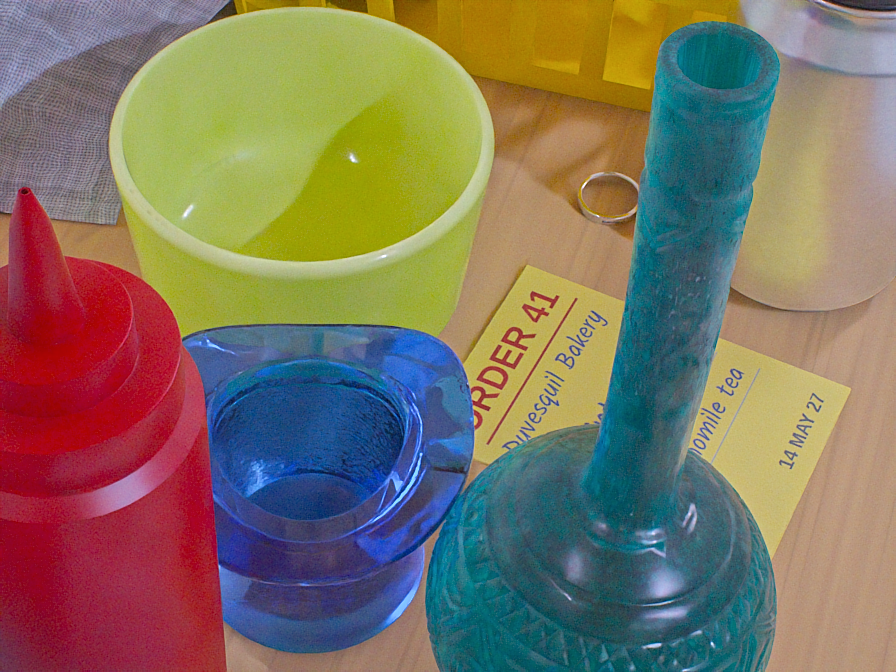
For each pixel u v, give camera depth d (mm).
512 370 601
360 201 636
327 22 618
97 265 382
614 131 672
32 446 365
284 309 560
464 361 605
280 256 620
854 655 544
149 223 558
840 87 546
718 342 612
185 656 428
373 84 629
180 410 386
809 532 569
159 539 392
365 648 539
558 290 623
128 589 396
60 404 368
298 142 645
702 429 590
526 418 590
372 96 632
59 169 648
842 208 579
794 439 589
